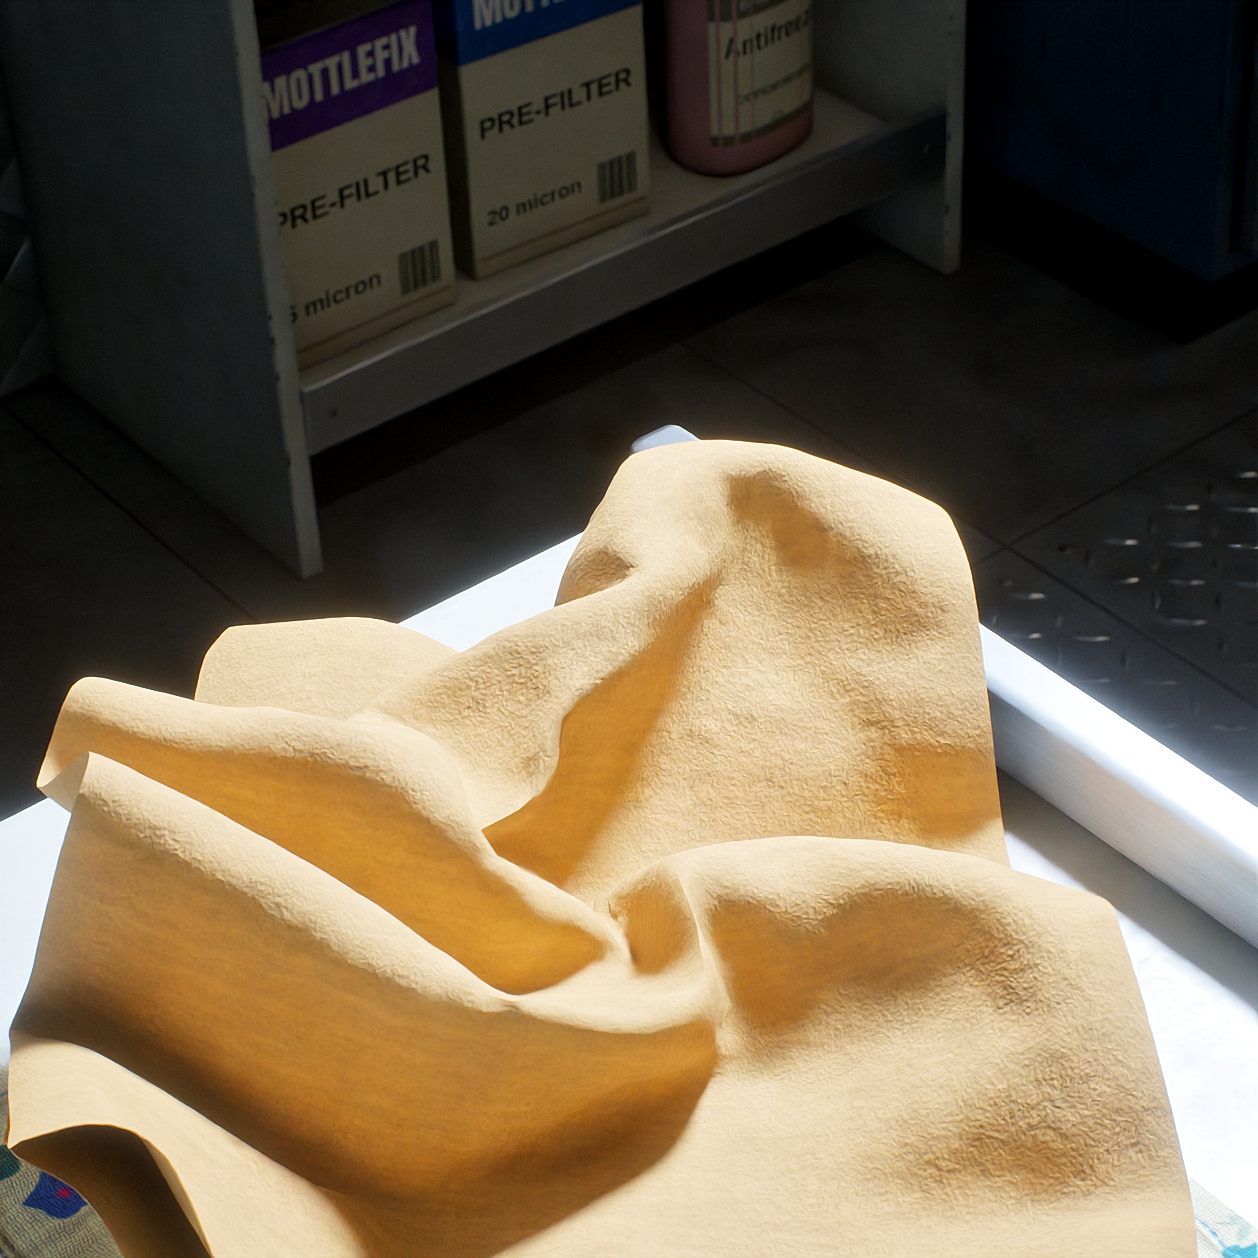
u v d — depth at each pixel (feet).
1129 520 6.888
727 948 1.746
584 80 6.996
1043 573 6.739
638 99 7.128
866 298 7.714
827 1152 1.674
